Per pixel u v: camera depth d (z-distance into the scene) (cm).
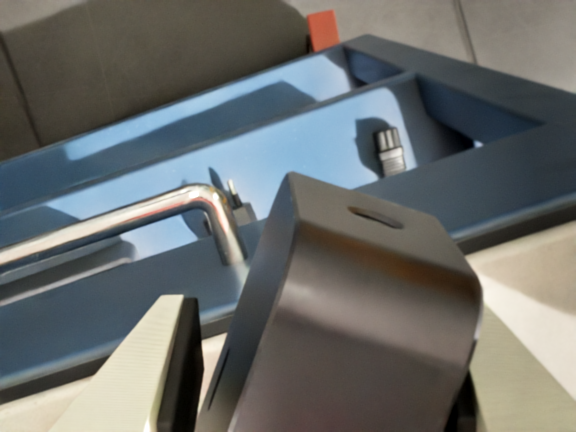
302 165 75.0
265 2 115.3
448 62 72.8
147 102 118.4
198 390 15.3
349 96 74.0
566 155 39.7
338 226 12.7
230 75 117.3
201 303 38.0
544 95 53.5
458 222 36.6
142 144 106.9
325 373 12.0
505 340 13.3
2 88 118.7
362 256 12.1
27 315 44.8
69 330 40.5
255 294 14.4
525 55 115.4
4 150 120.3
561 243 33.1
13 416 35.3
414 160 74.6
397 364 11.9
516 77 60.1
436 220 15.1
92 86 118.2
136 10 116.1
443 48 115.6
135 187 75.9
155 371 13.5
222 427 13.1
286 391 12.1
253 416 12.2
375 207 14.7
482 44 115.3
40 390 35.6
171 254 46.1
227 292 38.2
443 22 115.0
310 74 104.5
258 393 12.2
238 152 75.0
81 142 107.1
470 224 36.0
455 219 37.0
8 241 77.3
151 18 116.3
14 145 120.1
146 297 41.1
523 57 115.5
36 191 108.4
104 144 107.0
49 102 118.9
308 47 115.5
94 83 118.2
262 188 75.5
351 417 12.1
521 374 12.4
